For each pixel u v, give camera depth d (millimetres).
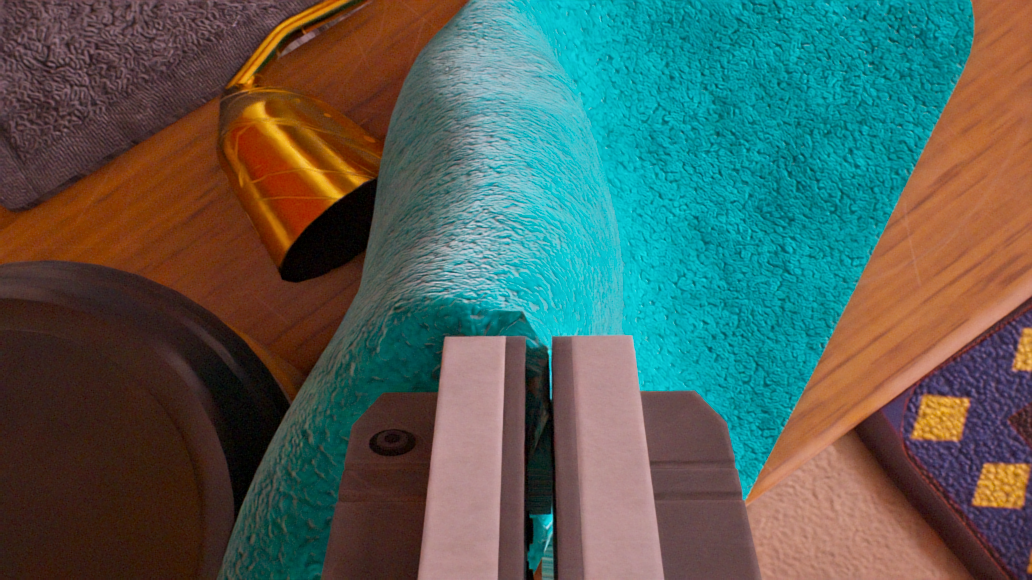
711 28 263
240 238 269
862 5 263
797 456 261
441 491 97
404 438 109
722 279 261
